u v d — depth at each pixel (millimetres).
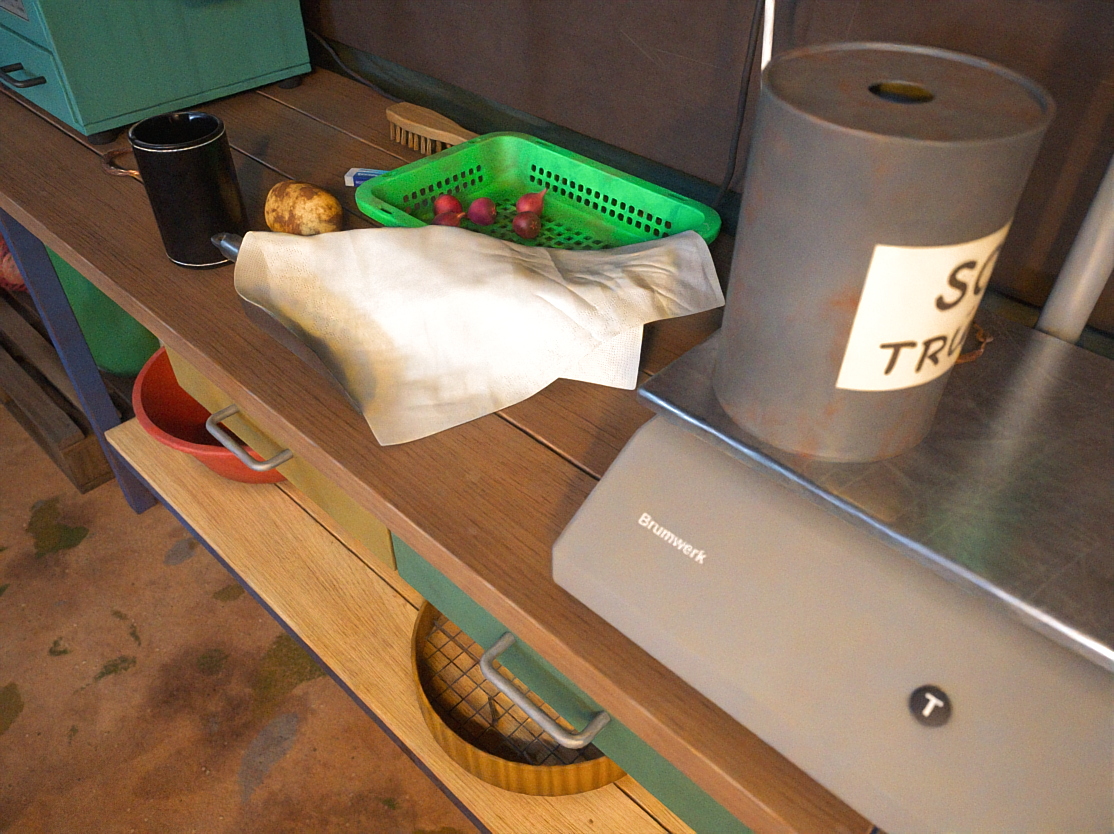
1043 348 538
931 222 364
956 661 398
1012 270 691
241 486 1391
